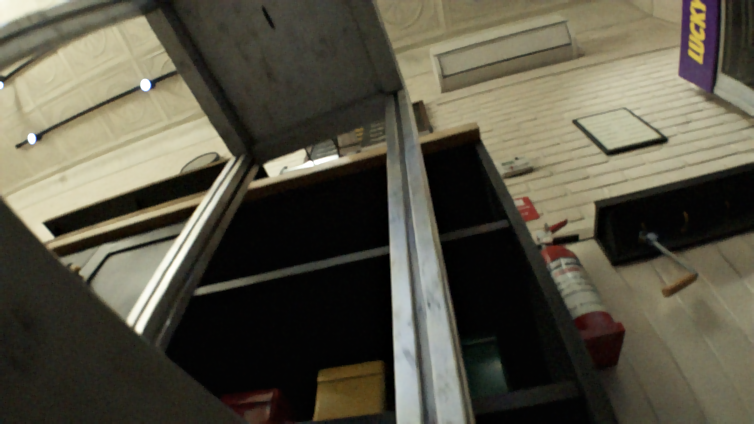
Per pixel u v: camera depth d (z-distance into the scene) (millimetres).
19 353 65
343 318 665
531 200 1282
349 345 712
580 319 750
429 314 257
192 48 632
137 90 2951
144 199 1906
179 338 595
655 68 1798
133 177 2944
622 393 715
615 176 1247
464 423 192
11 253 69
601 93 1744
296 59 658
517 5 2609
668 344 757
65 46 2734
